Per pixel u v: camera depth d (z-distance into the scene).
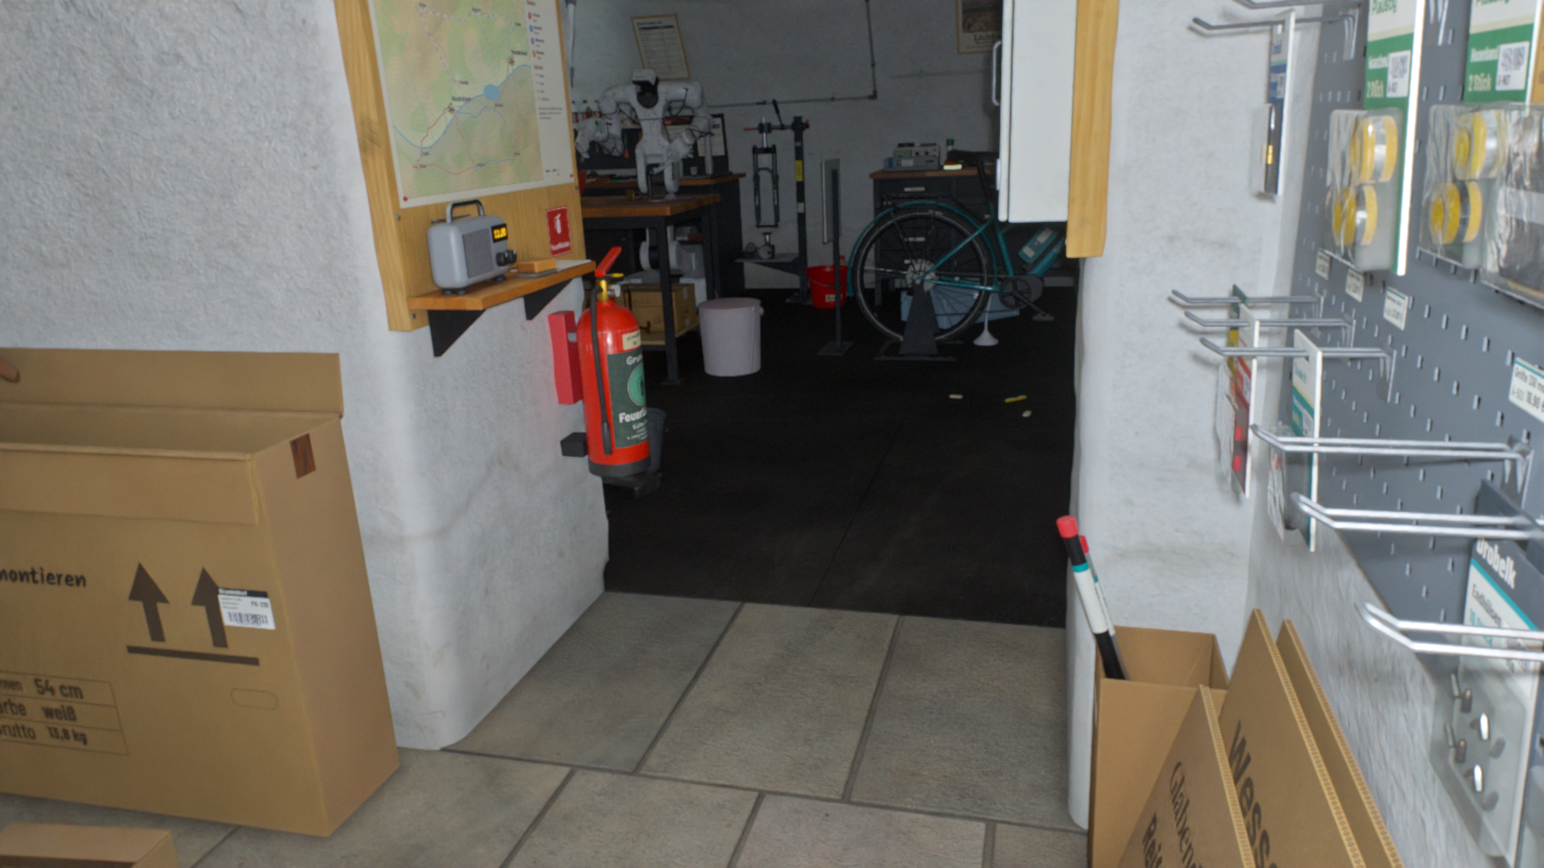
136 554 1.788
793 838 1.803
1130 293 1.493
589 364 2.406
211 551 1.742
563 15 2.522
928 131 7.020
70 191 1.966
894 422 4.184
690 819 1.863
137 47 1.810
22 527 1.838
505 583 2.297
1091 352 1.565
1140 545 1.613
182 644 1.823
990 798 1.880
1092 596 1.468
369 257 1.836
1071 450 3.739
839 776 1.963
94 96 1.879
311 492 1.792
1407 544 0.794
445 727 2.117
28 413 2.036
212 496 1.688
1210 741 1.279
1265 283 1.445
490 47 2.098
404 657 2.065
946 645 2.420
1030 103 1.504
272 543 1.708
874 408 4.398
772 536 3.101
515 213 2.212
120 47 1.823
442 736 2.119
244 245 1.873
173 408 1.955
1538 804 0.580
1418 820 0.867
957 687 2.243
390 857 1.810
